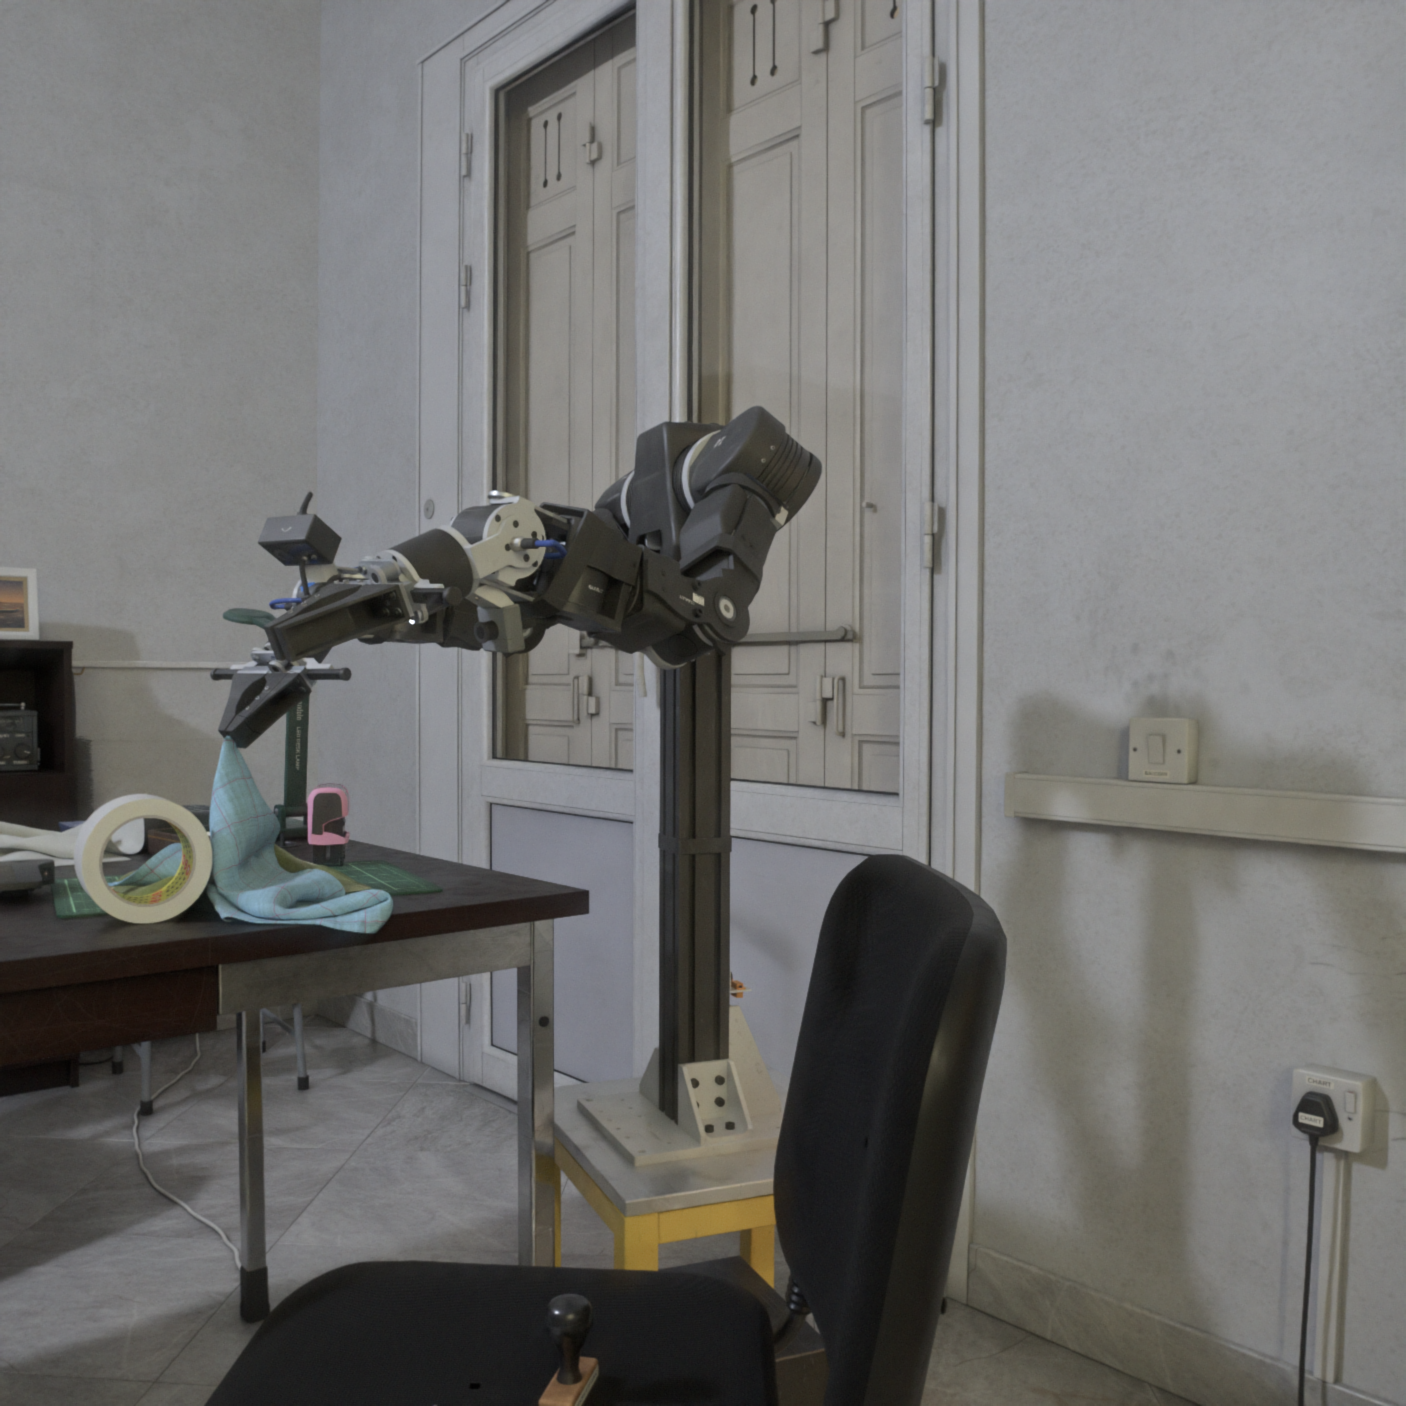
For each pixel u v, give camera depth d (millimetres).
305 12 3633
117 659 3355
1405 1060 1515
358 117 3491
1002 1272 1941
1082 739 1844
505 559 972
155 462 3405
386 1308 995
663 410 2486
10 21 3131
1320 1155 1593
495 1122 2831
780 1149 1091
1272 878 1637
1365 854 1549
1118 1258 1809
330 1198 2400
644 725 2545
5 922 1132
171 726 3452
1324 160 1567
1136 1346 1771
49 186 3208
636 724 2579
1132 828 1787
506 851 2976
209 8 3454
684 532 1209
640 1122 1420
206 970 1105
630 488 1485
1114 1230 1813
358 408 3504
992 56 1935
